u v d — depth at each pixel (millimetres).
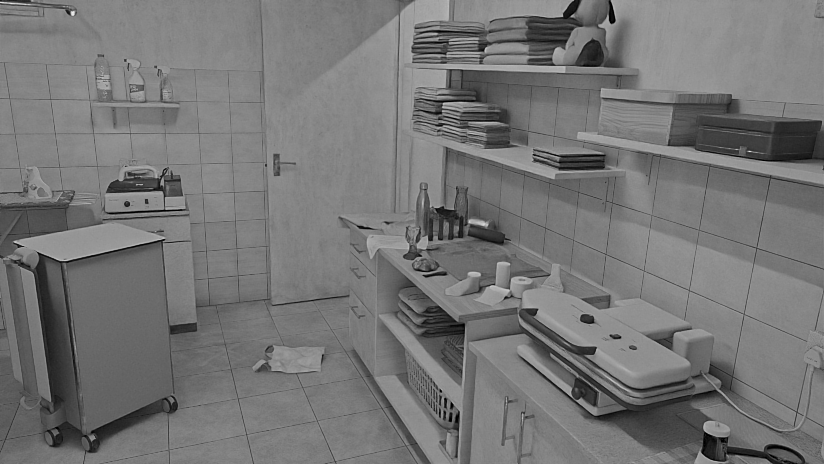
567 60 2120
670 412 1685
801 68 1558
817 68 1521
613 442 1538
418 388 2896
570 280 2416
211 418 2916
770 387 1703
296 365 3407
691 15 1858
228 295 4281
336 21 3953
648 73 2034
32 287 2396
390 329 2867
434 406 2833
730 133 1521
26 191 3386
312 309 4238
